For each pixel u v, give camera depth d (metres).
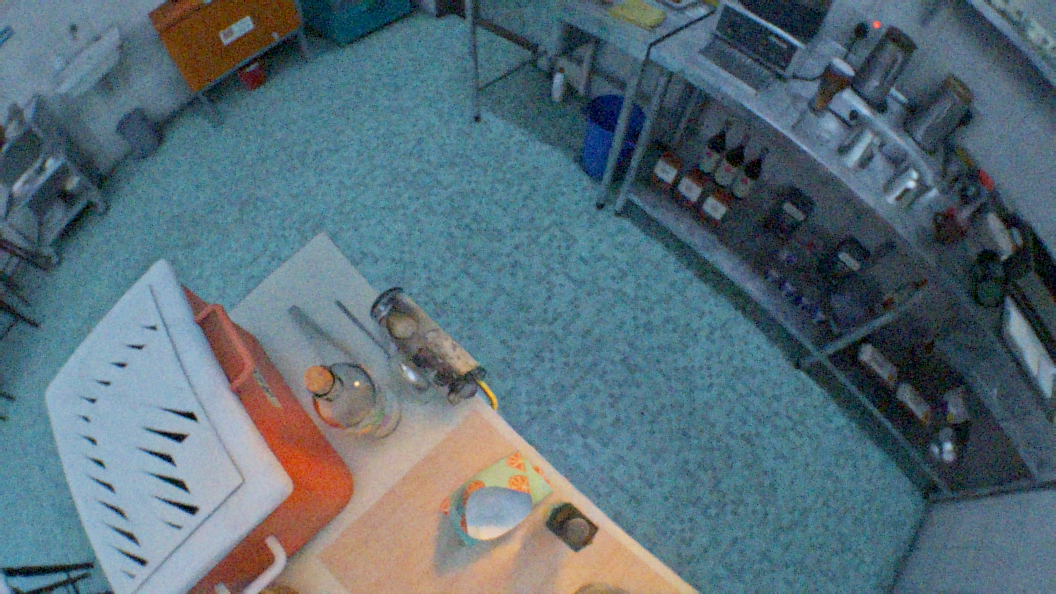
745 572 1.188
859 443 1.385
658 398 1.474
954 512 1.047
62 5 1.005
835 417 1.438
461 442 0.544
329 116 2.063
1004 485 0.815
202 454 0.302
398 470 0.524
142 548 0.251
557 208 1.819
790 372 1.524
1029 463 0.668
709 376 1.513
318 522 0.443
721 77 1.005
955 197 0.903
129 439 0.296
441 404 0.567
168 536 0.262
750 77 0.986
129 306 0.359
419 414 0.559
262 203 1.800
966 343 0.780
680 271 1.706
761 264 1.506
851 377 1.310
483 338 1.554
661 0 1.181
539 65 2.245
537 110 2.095
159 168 1.922
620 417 1.442
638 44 1.069
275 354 0.584
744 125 1.587
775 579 1.167
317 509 0.409
